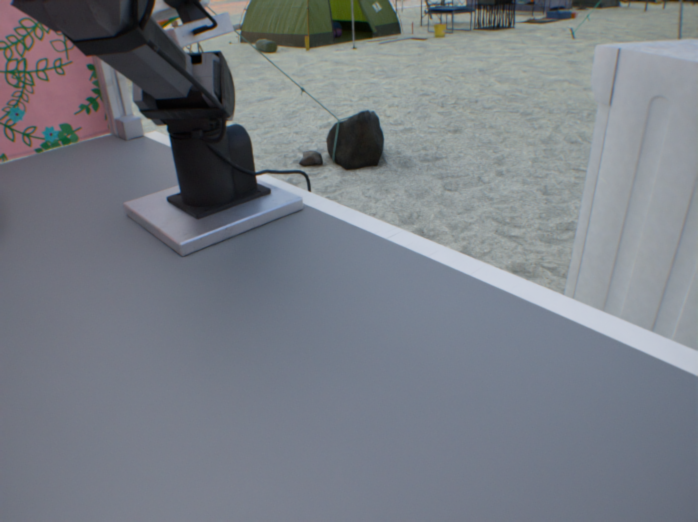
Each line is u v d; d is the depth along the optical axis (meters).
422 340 0.387
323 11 7.997
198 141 0.543
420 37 8.472
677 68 0.964
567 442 0.295
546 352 0.366
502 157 3.080
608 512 0.254
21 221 0.633
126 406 0.342
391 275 0.469
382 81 5.296
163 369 0.374
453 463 0.289
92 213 0.639
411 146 3.349
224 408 0.337
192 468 0.296
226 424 0.325
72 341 0.409
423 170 2.952
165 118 0.530
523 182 2.722
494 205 2.487
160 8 0.620
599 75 1.151
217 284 0.473
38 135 0.896
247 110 4.509
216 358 0.382
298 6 8.000
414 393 0.339
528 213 2.390
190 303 0.448
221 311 0.435
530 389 0.335
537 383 0.340
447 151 3.225
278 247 0.529
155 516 0.269
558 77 5.124
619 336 0.380
